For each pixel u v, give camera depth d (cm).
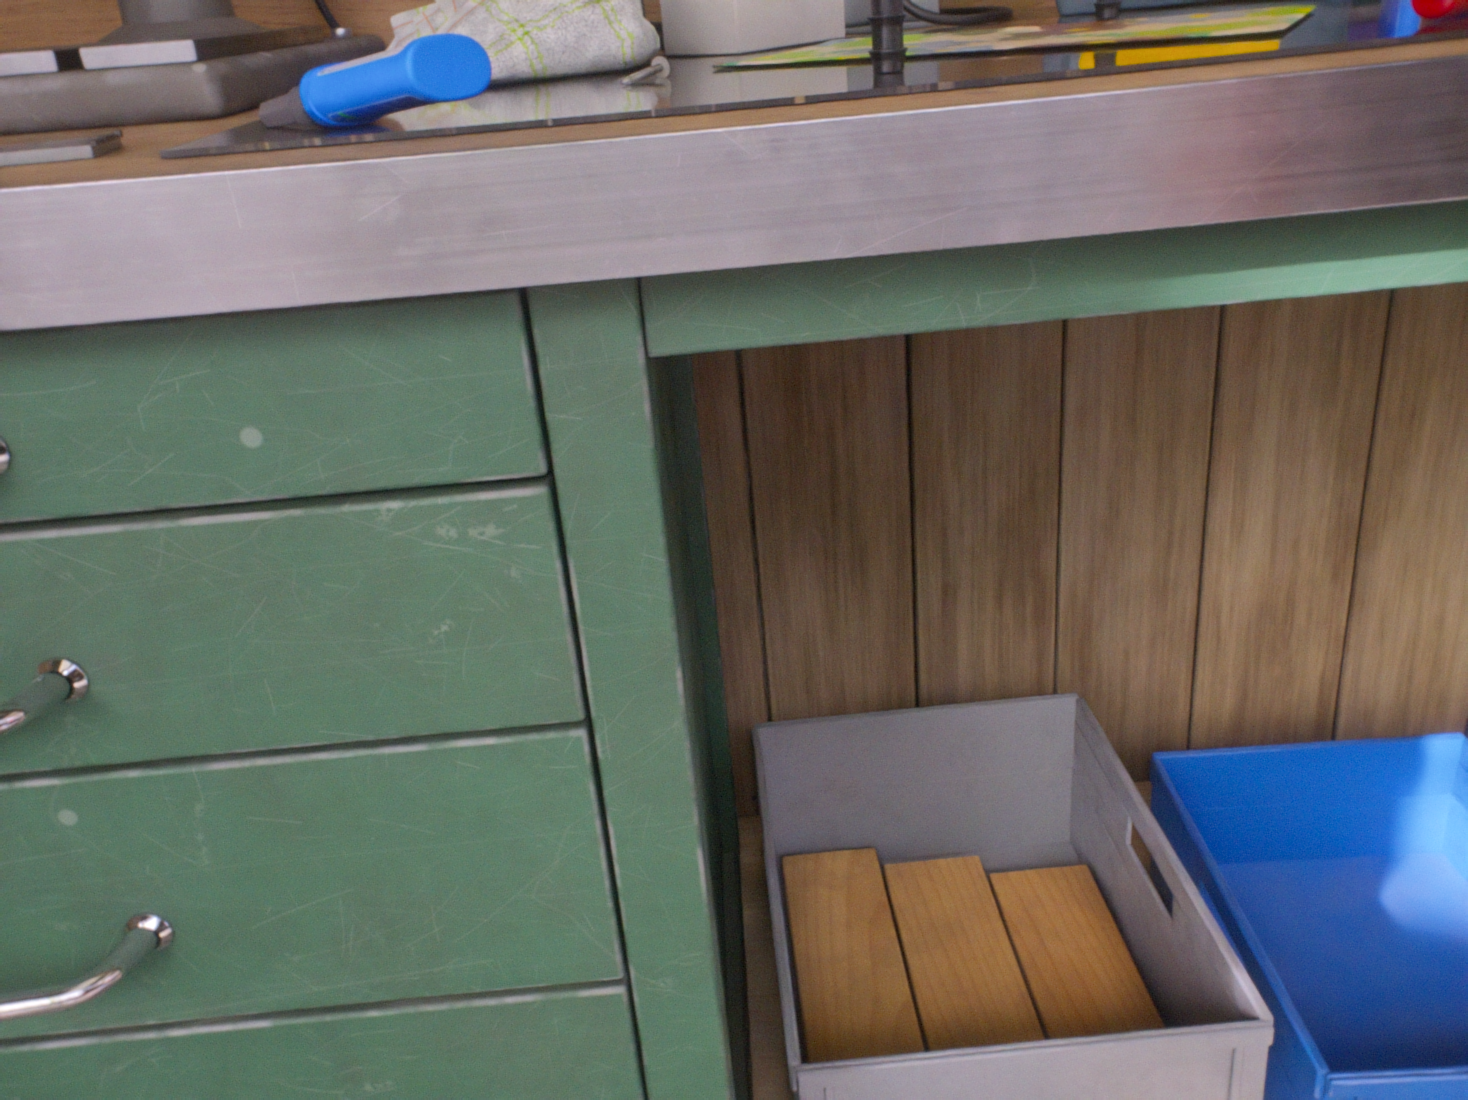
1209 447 120.6
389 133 44.6
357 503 48.2
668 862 55.4
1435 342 117.0
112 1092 59.6
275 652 50.5
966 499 121.7
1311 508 123.4
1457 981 103.0
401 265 41.1
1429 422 120.2
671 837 54.8
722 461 119.4
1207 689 131.5
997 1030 97.0
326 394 46.2
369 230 40.6
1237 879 115.9
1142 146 40.4
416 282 41.3
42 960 56.3
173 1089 59.7
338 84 45.0
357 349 45.5
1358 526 124.6
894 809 119.7
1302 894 113.5
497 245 40.9
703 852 55.9
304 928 56.1
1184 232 45.3
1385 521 124.3
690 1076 60.6
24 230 40.3
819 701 130.5
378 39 92.2
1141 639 128.8
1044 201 41.0
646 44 66.7
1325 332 116.2
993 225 41.2
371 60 44.1
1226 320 115.4
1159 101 39.8
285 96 49.1
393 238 40.7
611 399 46.6
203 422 46.5
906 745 116.8
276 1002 57.8
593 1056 59.8
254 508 48.5
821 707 130.8
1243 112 40.1
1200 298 46.3
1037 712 116.1
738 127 39.7
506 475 47.7
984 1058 78.9
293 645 50.4
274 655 50.5
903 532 123.0
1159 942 98.4
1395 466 121.9
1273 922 110.6
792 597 125.5
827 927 108.9
